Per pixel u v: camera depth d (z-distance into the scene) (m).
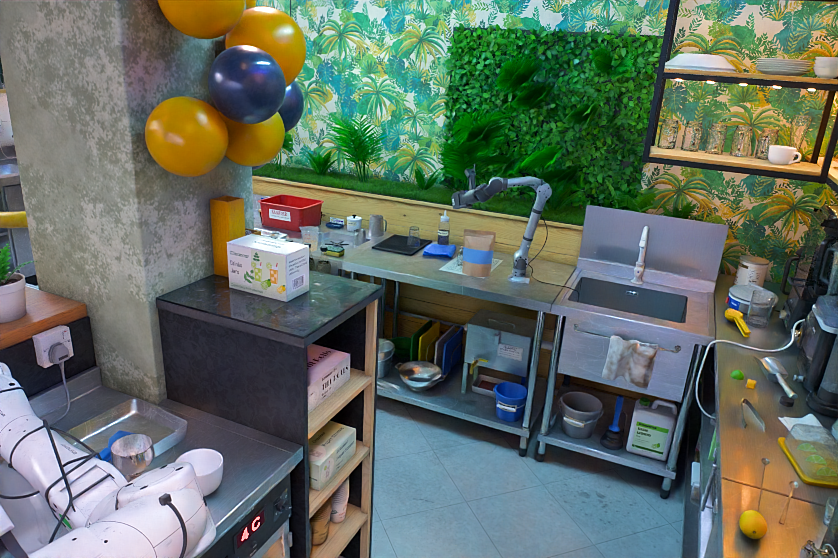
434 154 3.767
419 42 3.595
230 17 1.394
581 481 2.885
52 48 1.466
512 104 3.144
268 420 1.580
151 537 0.667
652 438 2.775
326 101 3.967
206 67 1.625
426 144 3.770
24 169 1.644
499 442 3.149
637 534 2.570
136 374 1.704
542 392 3.338
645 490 2.845
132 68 1.414
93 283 1.664
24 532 1.219
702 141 3.133
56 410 1.632
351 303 1.651
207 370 1.620
